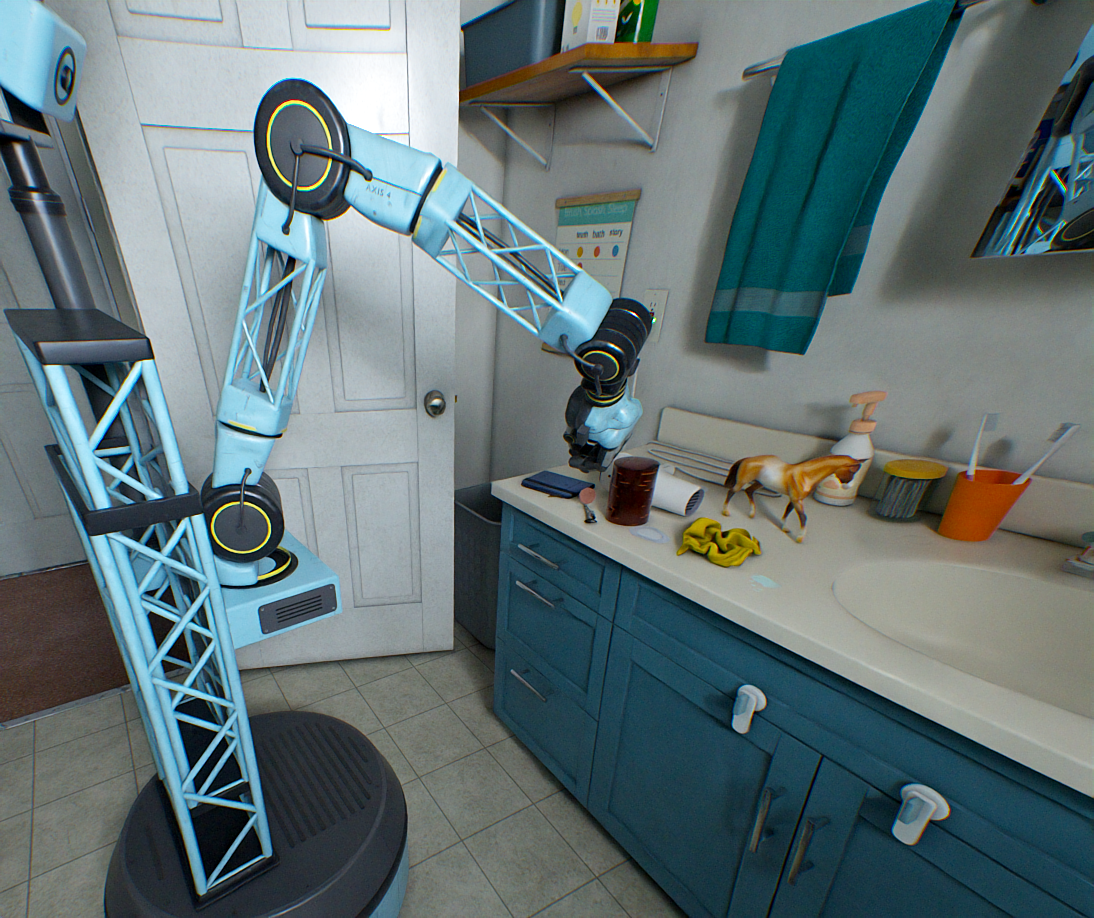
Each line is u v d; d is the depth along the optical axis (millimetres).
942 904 896
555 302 832
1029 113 1059
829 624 917
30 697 2148
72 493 829
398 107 1492
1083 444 1075
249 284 862
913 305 1194
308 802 1320
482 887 1479
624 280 1686
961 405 1170
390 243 1610
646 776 1315
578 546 1291
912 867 911
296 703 2054
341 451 1850
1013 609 1041
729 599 982
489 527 2012
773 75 1285
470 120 1894
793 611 947
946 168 1134
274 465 1850
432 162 792
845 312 1277
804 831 968
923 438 1221
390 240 1607
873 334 1248
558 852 1554
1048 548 1092
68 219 2412
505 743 1868
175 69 1432
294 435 1812
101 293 2532
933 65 1081
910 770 870
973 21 1094
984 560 1065
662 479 1258
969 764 815
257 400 921
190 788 1046
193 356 1685
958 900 879
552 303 833
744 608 962
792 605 961
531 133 1869
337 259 1614
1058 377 1078
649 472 1173
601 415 978
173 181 1515
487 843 1576
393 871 1282
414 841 1586
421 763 1807
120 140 1475
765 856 1101
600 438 1004
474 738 1888
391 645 2229
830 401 1328
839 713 922
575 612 1358
